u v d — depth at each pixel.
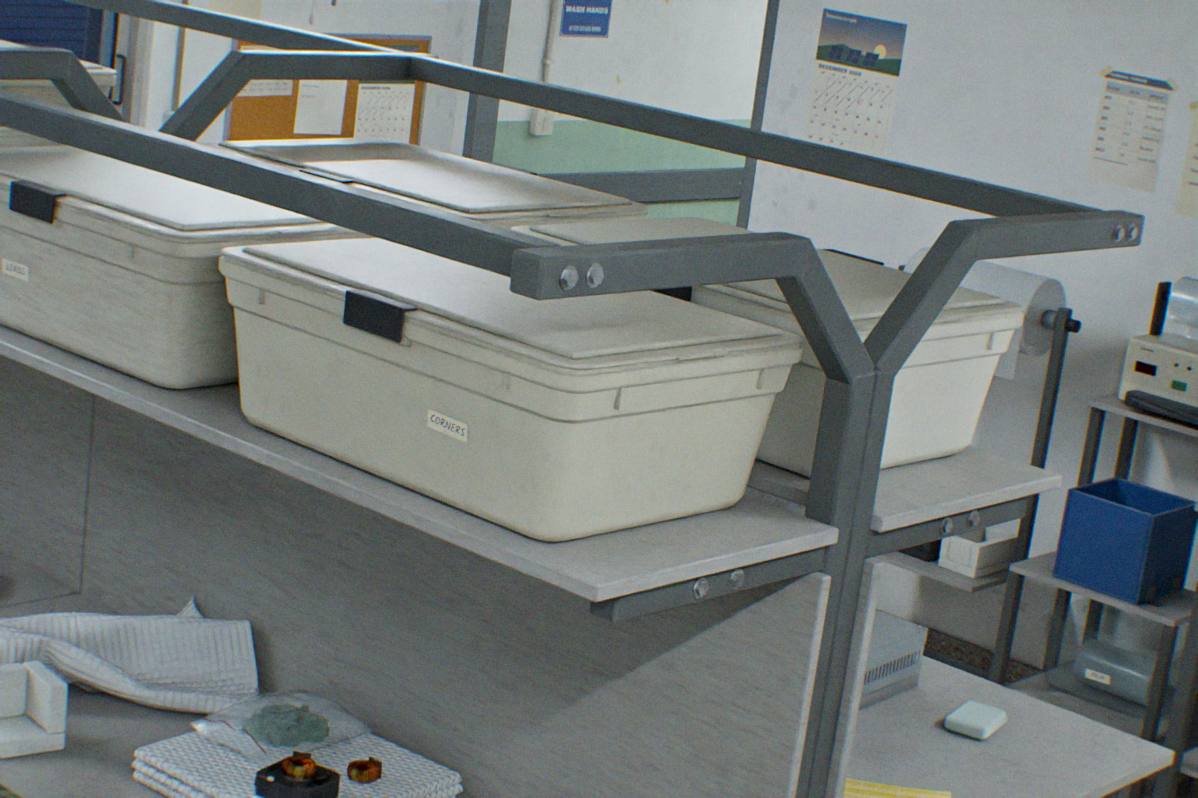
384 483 2.431
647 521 2.388
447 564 2.872
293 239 2.716
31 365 2.780
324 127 7.256
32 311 2.824
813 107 6.706
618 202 3.204
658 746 2.667
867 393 2.476
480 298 2.417
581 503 2.288
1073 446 6.241
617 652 2.695
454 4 7.561
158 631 3.092
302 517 3.050
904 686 3.446
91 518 3.374
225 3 6.842
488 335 2.279
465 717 2.879
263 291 2.495
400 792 2.753
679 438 2.369
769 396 2.461
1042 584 6.350
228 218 2.690
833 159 3.084
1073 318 6.201
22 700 2.864
